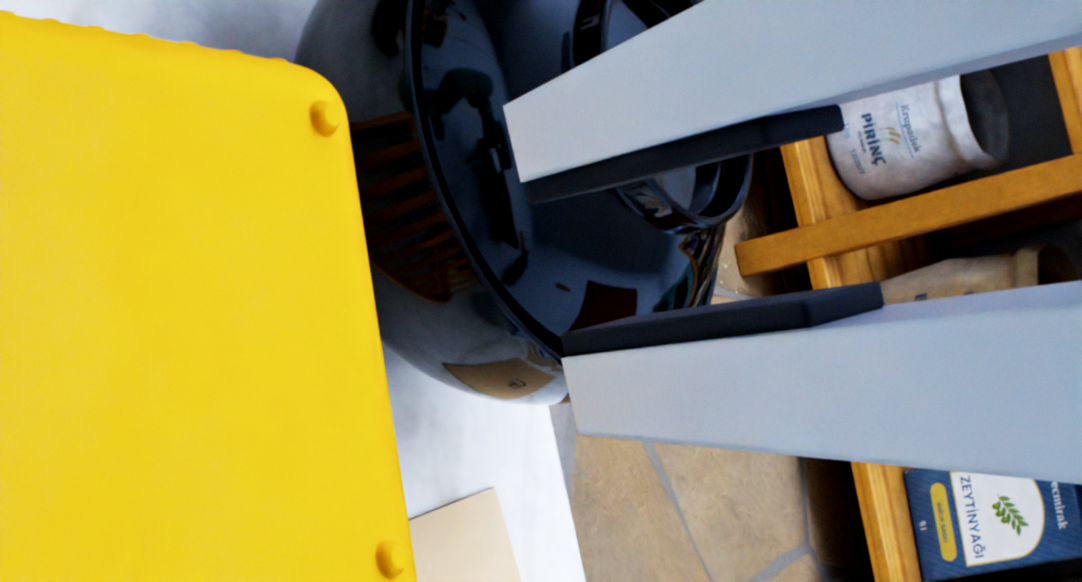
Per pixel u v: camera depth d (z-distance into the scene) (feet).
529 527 1.719
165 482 1.013
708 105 0.433
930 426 0.395
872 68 0.380
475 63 1.299
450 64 1.299
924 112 7.819
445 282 1.322
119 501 0.985
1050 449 0.364
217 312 1.065
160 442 1.015
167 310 1.034
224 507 1.044
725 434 0.463
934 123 7.807
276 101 1.133
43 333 0.962
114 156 1.021
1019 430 0.371
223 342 1.065
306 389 1.112
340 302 1.149
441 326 1.353
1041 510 7.752
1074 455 0.359
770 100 0.413
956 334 0.380
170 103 1.061
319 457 1.111
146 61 1.054
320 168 1.155
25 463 0.940
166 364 1.027
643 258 1.372
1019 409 0.369
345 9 1.337
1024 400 0.367
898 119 7.865
